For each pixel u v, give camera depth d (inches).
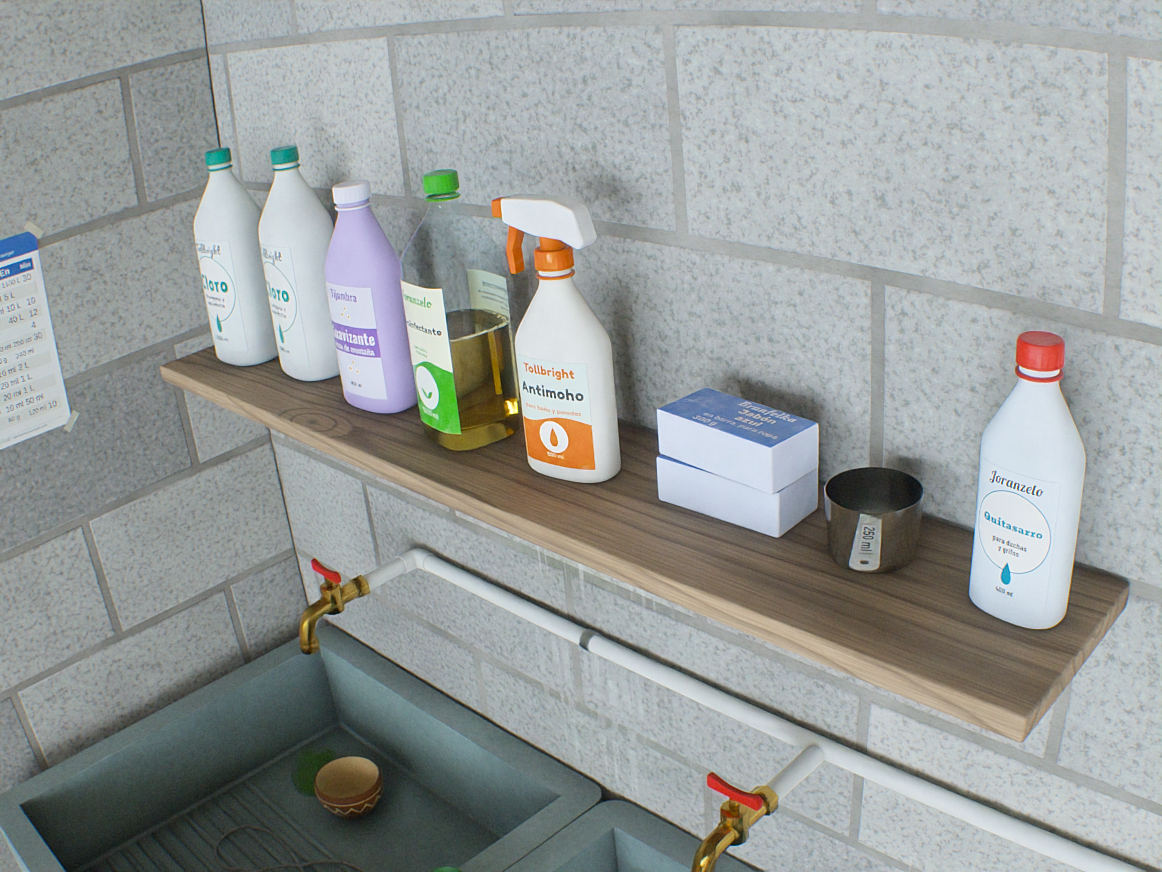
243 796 65.97
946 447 34.91
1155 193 26.76
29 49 50.37
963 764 38.91
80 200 55.25
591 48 39.03
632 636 49.97
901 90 31.23
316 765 68.48
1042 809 36.86
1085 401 30.70
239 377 54.24
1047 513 28.24
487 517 40.06
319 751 69.82
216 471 66.13
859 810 43.78
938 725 39.24
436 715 62.41
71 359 57.31
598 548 36.42
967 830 39.81
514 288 46.99
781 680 44.24
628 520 37.91
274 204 49.71
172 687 67.11
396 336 46.67
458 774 62.89
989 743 37.78
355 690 68.56
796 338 37.65
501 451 43.67
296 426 48.07
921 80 30.62
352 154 51.70
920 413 35.17
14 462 56.13
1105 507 31.39
